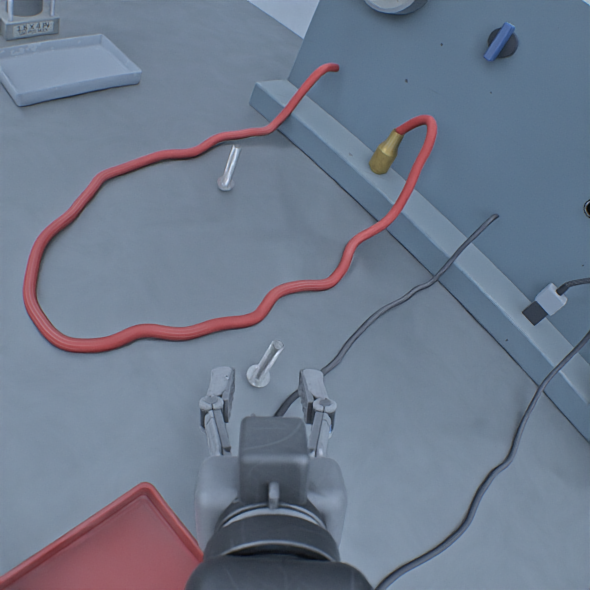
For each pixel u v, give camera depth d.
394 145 0.428
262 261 0.371
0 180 0.325
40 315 0.267
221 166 0.424
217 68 0.539
